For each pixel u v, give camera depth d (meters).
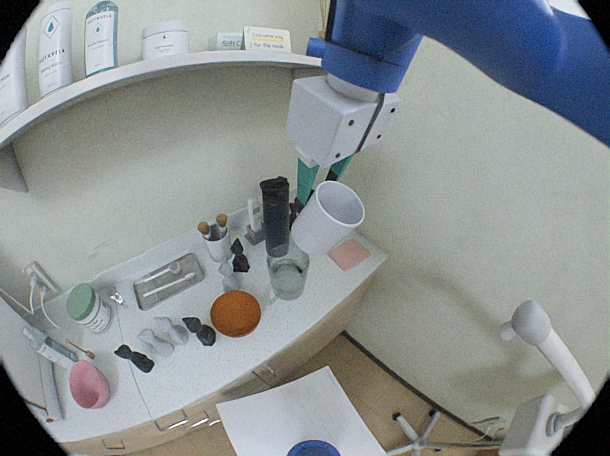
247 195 0.696
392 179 0.555
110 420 0.133
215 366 0.341
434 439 0.514
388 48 0.107
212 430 0.574
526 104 0.212
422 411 0.690
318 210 0.272
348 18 0.099
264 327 0.438
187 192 0.530
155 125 0.374
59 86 0.106
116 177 0.355
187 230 0.588
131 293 0.430
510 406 0.304
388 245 0.653
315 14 0.455
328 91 0.155
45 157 0.180
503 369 0.365
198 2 0.256
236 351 0.380
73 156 0.244
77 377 0.151
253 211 0.595
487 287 0.408
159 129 0.387
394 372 0.880
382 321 0.815
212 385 0.304
